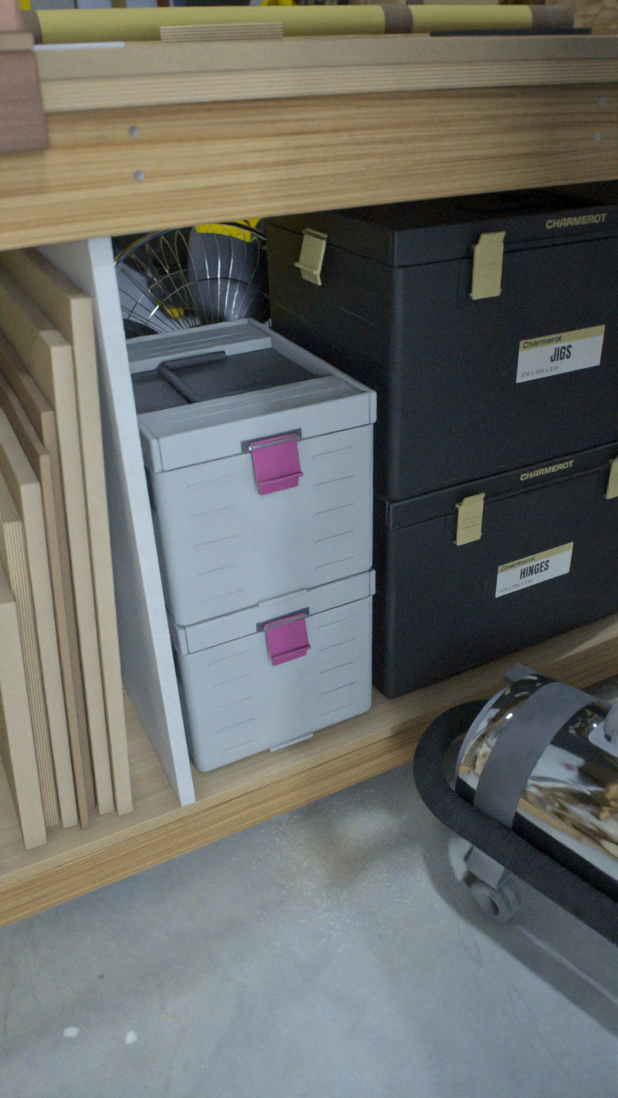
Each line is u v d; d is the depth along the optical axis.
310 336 1.044
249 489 0.866
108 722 0.913
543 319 0.947
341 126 0.662
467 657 1.165
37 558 0.794
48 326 0.767
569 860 0.848
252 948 0.962
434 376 0.914
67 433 0.751
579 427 1.056
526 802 0.875
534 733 0.894
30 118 0.522
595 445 1.087
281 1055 0.856
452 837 1.090
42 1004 0.909
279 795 1.062
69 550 0.814
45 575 0.806
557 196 1.033
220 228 3.139
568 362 0.995
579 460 1.084
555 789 0.858
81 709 0.914
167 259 3.146
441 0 1.301
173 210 0.634
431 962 0.940
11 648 0.812
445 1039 0.865
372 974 0.930
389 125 0.680
